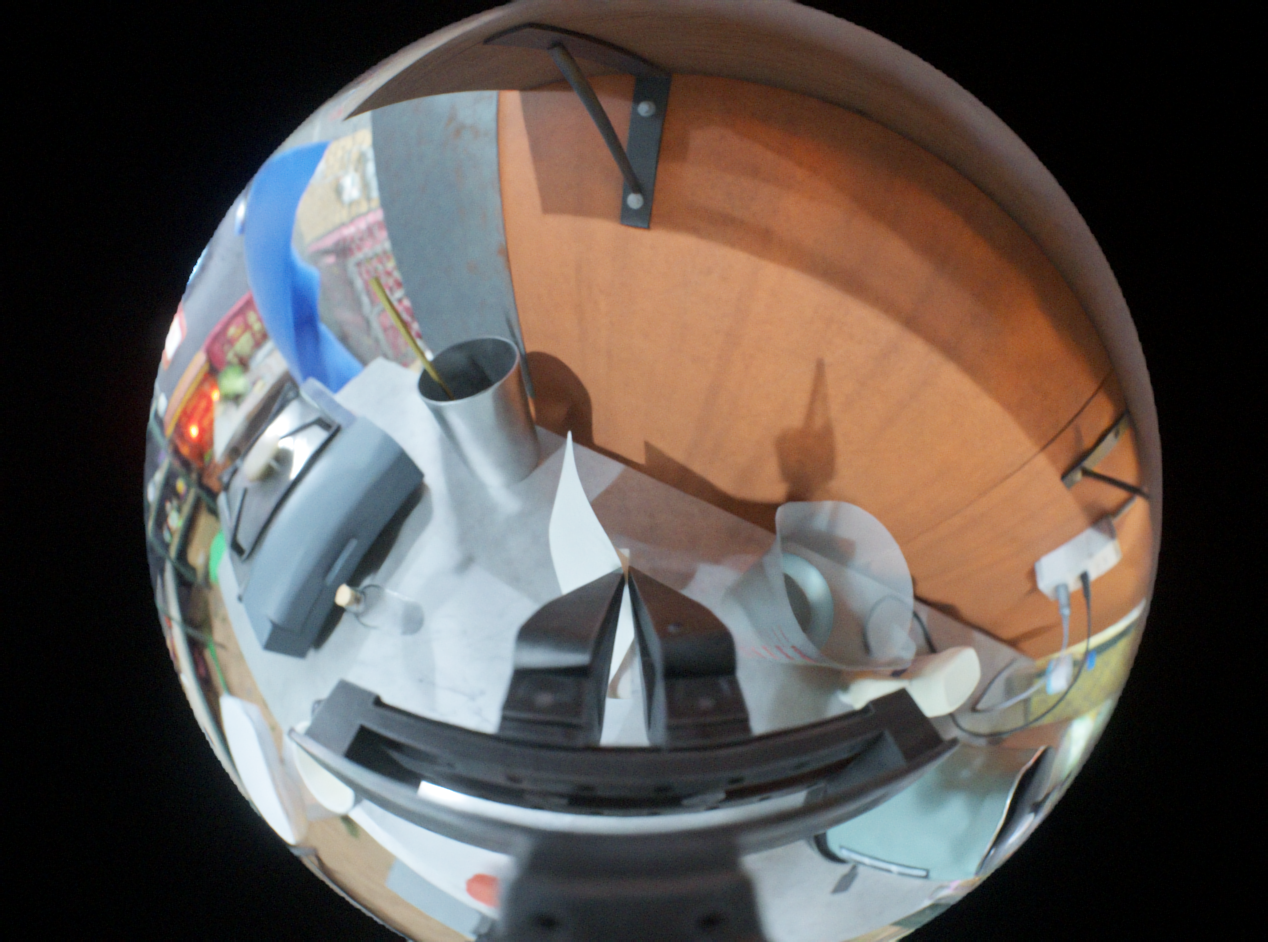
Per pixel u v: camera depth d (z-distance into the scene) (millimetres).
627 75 75
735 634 243
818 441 261
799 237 140
